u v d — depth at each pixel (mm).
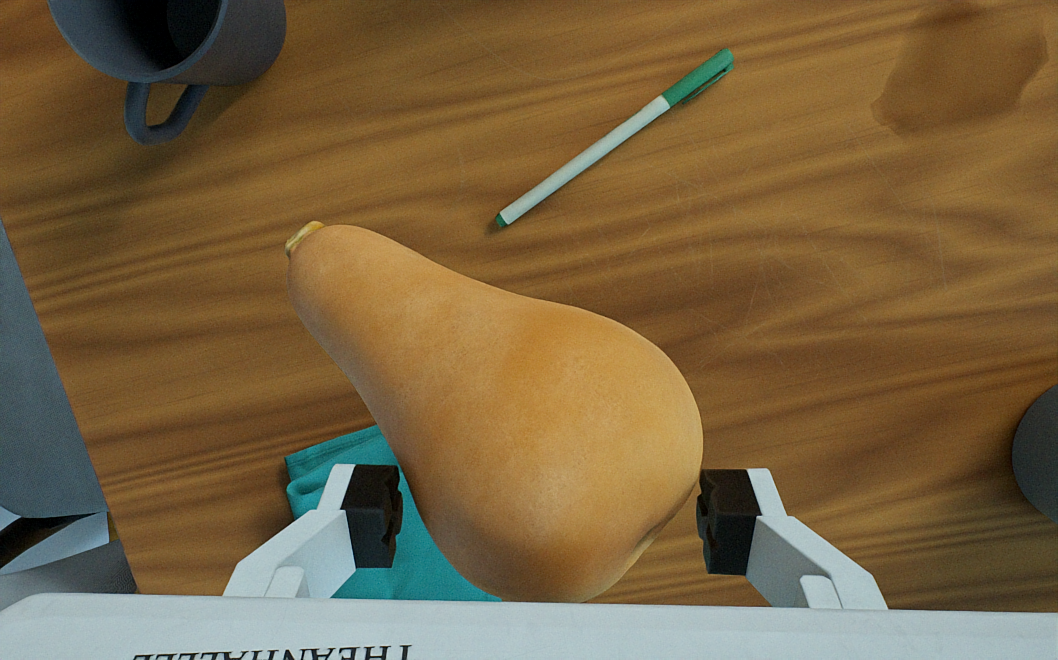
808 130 407
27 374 804
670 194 421
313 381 466
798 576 151
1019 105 394
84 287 470
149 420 483
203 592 503
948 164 403
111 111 446
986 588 446
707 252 425
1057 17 384
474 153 428
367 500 165
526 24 412
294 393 469
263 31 389
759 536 159
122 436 487
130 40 390
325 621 127
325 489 168
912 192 408
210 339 467
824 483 444
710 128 412
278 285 456
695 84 401
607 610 128
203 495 489
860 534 448
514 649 121
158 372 476
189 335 468
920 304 419
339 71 428
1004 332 417
